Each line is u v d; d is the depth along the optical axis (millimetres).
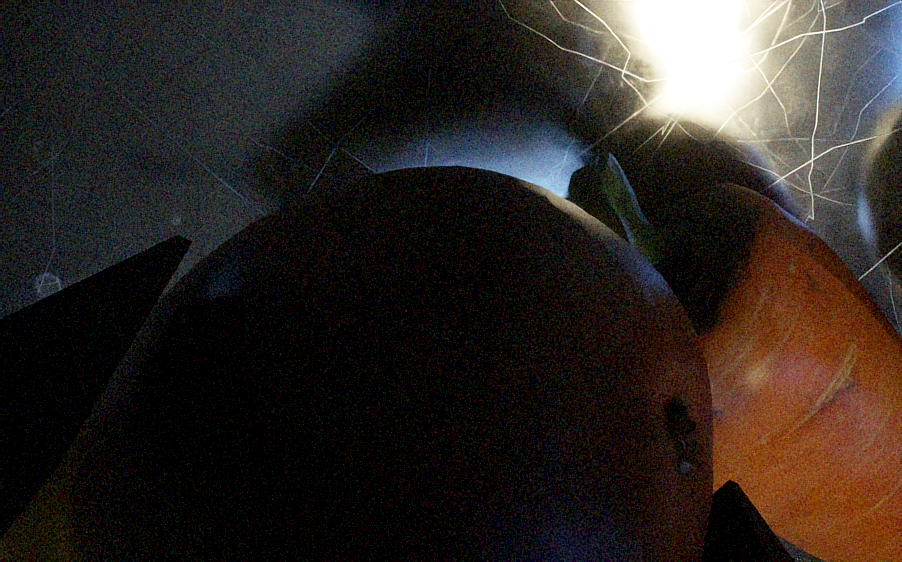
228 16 163
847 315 155
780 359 144
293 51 168
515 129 181
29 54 161
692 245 162
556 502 67
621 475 72
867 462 159
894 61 188
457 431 66
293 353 68
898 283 213
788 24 181
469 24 171
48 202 173
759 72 184
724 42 181
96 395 63
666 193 193
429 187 86
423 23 170
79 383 54
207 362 69
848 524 167
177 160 173
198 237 181
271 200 180
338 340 68
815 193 199
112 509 69
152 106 168
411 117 177
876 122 194
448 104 177
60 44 161
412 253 76
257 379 67
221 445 65
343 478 63
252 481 63
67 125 167
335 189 89
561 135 184
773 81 186
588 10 173
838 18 182
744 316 143
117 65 164
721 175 193
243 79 169
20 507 62
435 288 73
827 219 202
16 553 94
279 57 168
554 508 67
